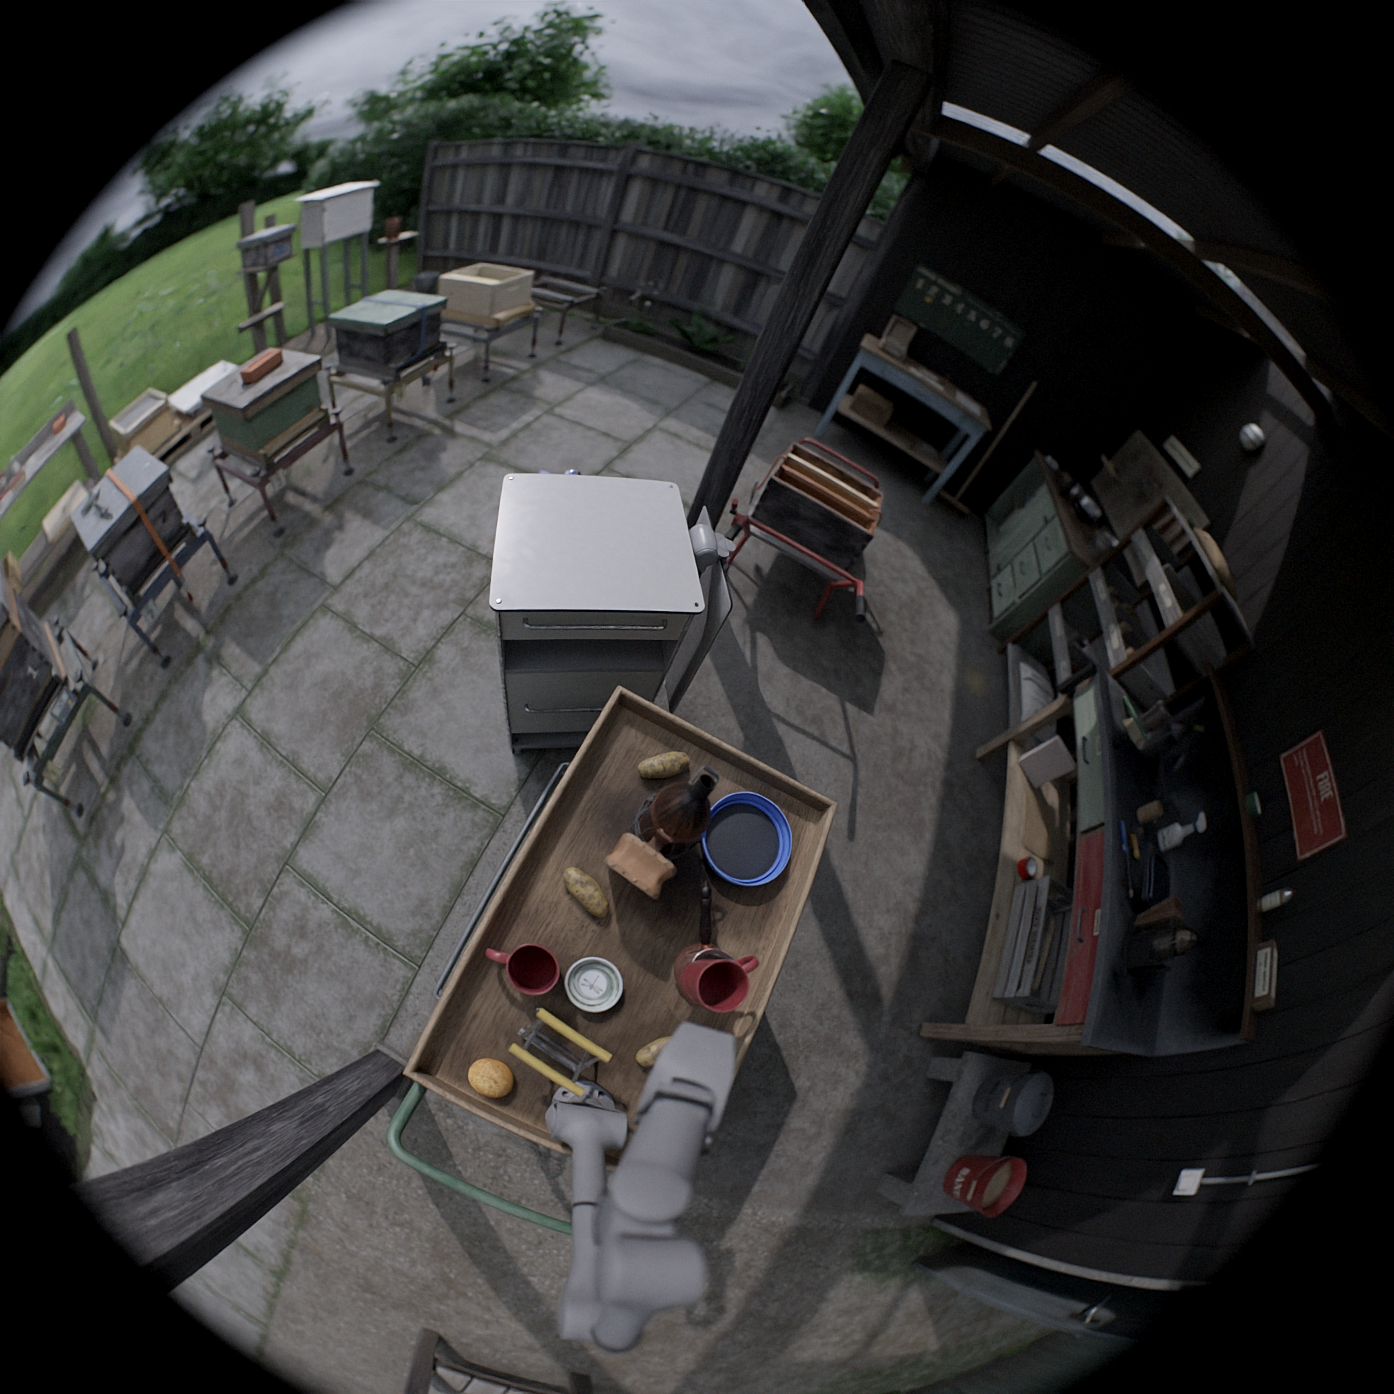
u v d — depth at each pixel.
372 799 1.474
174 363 2.133
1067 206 1.133
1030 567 2.496
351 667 1.646
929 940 1.784
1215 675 1.196
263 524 1.775
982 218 1.641
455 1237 0.824
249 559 1.678
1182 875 1.159
